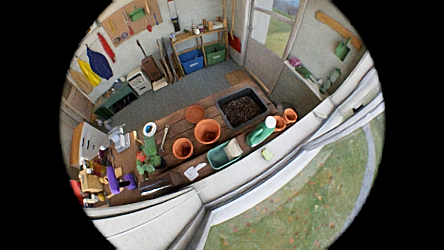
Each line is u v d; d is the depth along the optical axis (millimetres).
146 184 433
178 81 2174
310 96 1125
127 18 842
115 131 636
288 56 1139
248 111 943
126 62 1544
